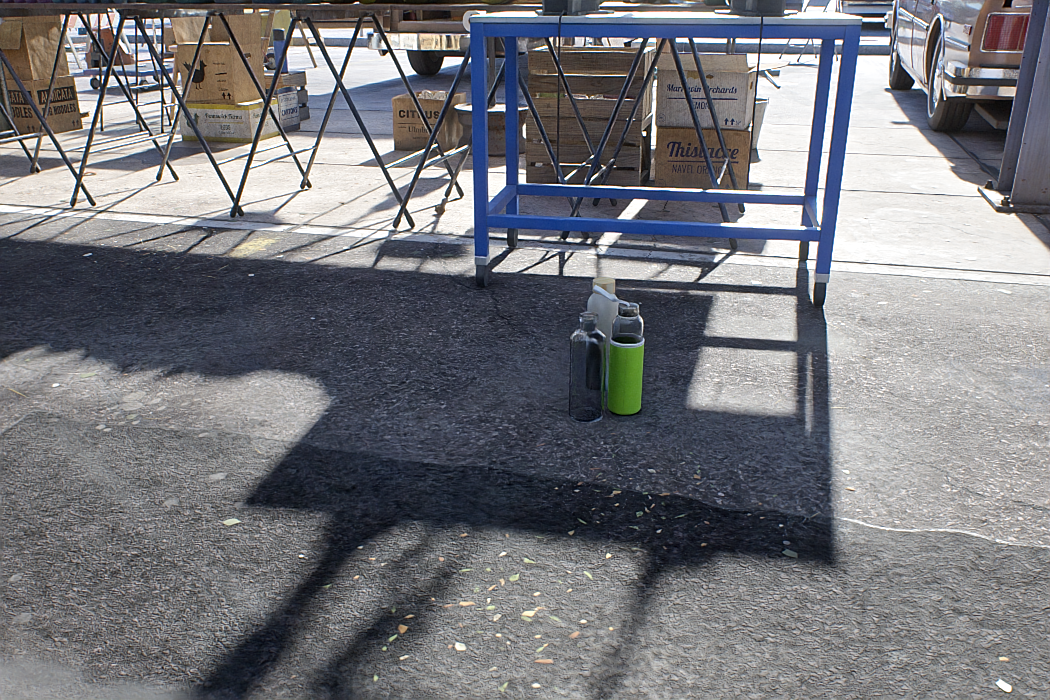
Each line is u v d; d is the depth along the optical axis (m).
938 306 2.452
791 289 2.592
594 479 1.586
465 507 1.501
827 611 1.249
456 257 2.904
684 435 1.742
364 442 1.717
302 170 3.888
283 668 1.145
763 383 1.973
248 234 3.178
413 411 1.843
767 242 3.076
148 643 1.189
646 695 1.101
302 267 2.800
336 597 1.278
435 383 1.974
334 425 1.784
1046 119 3.409
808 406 1.864
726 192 2.817
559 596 1.280
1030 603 1.265
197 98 5.060
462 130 4.998
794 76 8.969
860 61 10.844
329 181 4.063
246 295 2.543
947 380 1.988
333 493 1.543
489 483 1.574
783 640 1.194
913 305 2.460
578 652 1.172
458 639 1.196
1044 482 1.576
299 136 5.308
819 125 2.694
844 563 1.354
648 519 1.466
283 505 1.507
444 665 1.150
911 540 1.410
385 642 1.190
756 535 1.423
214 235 3.165
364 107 6.616
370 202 3.659
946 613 1.245
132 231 3.218
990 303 2.476
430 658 1.162
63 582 1.311
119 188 3.921
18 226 3.287
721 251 2.971
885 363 2.078
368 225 3.301
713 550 1.385
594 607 1.258
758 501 1.518
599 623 1.226
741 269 2.778
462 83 8.312
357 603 1.266
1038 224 3.311
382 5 2.949
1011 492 1.545
